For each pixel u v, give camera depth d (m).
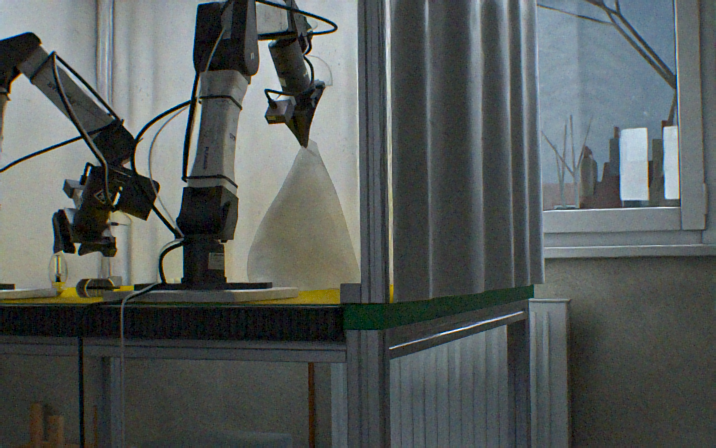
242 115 2.576
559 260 2.610
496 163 1.880
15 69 1.718
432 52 1.511
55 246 1.792
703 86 2.580
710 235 2.566
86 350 1.442
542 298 2.567
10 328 1.444
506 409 2.544
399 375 2.641
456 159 1.591
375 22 1.296
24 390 3.165
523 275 2.055
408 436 2.629
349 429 1.304
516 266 2.033
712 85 2.573
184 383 2.970
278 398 2.867
